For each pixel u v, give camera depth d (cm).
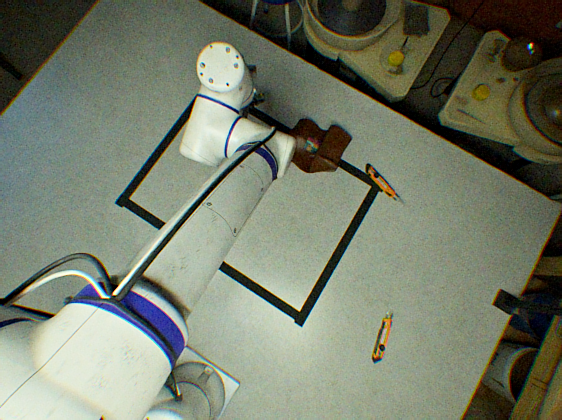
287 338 98.8
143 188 107.8
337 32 152.0
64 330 26.3
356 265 102.9
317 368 97.2
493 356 140.1
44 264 103.1
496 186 107.7
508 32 196.7
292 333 99.1
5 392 21.7
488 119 144.1
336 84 114.8
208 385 88.4
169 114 112.8
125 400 25.4
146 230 105.1
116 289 28.9
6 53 201.7
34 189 107.8
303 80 115.1
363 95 114.0
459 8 200.2
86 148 110.5
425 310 100.3
